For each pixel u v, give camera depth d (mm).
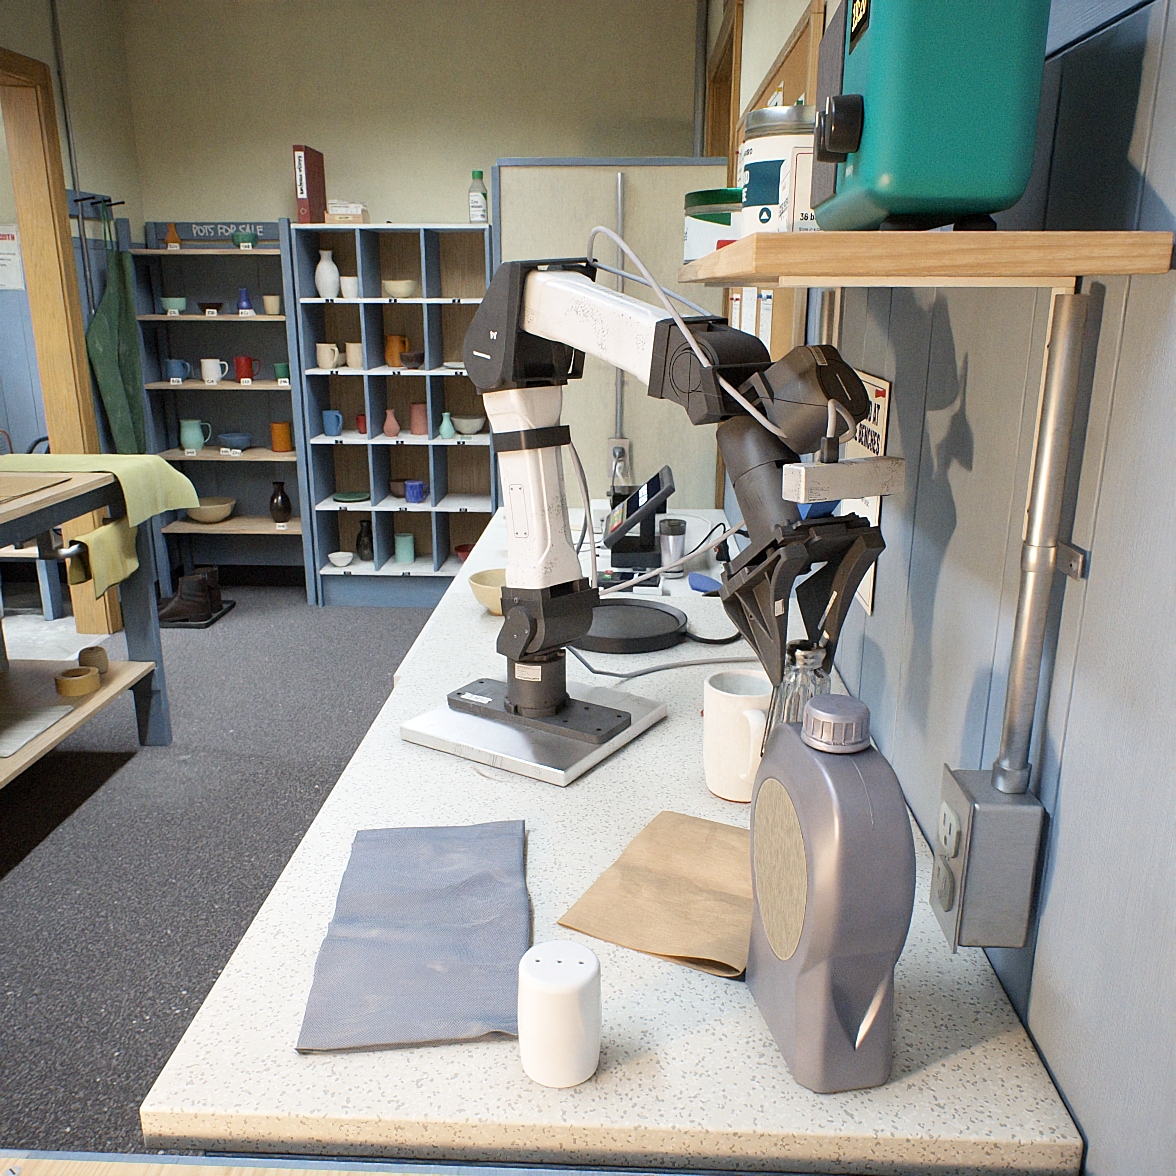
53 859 2569
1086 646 593
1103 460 577
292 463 4764
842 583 799
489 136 4337
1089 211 597
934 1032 662
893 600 1032
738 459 815
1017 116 506
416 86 4295
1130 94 549
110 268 4065
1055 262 496
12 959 2186
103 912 2351
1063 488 600
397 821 922
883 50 508
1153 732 515
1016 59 498
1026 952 675
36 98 3673
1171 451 502
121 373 4183
